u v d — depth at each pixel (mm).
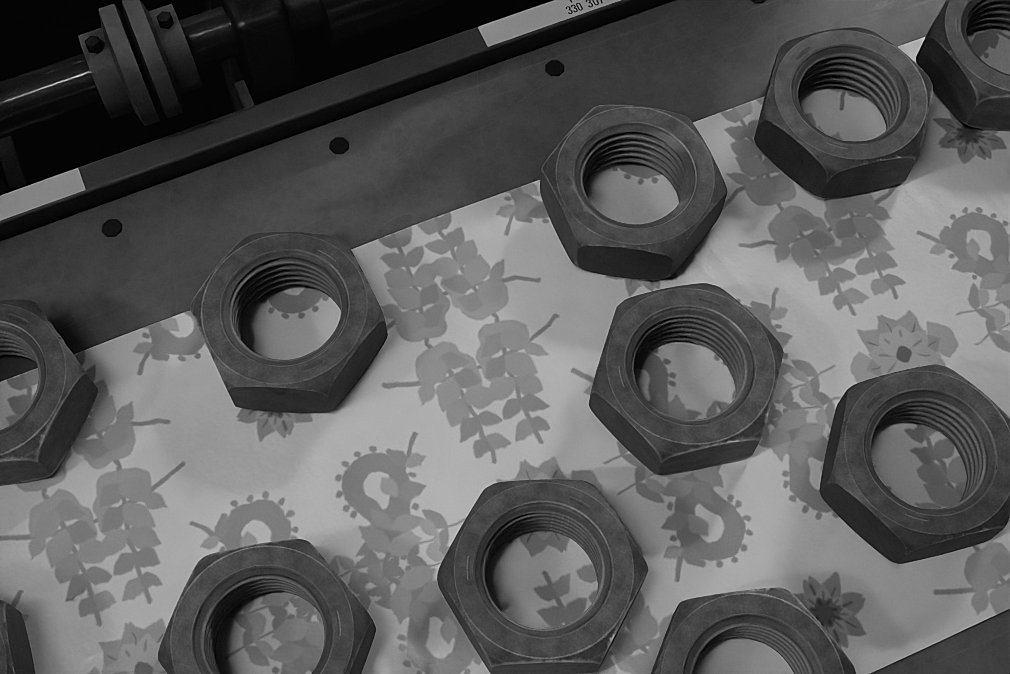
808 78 707
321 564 584
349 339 626
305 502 631
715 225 690
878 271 681
